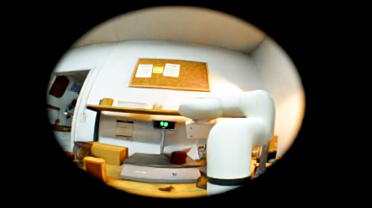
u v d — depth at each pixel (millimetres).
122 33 1247
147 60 1268
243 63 1447
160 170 452
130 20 993
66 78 2153
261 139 158
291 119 810
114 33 1218
